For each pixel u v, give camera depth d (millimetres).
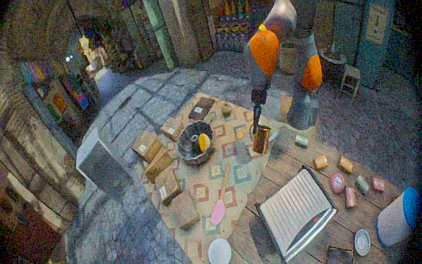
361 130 1168
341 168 506
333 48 1345
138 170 1011
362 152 1039
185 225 609
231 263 500
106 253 1425
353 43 1207
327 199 411
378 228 259
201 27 3255
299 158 652
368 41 1078
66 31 4744
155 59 5935
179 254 1255
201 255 556
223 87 2717
